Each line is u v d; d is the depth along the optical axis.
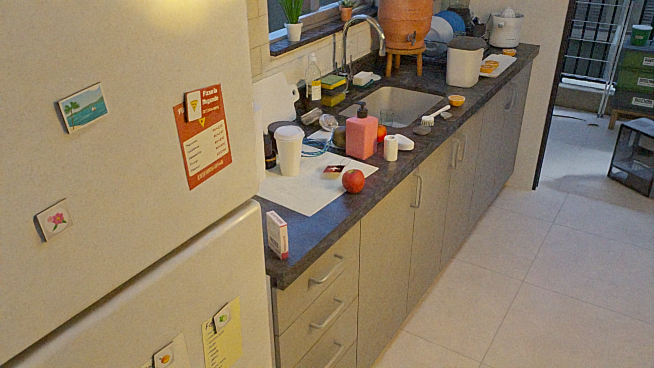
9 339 0.659
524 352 2.298
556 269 2.782
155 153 0.779
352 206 1.583
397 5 2.403
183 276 0.898
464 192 2.606
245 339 1.109
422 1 2.396
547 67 3.112
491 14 3.157
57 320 0.711
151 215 0.803
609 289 2.645
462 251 2.919
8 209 0.616
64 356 0.735
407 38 2.460
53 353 0.720
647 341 2.349
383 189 1.702
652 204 3.327
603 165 3.778
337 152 1.894
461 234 2.763
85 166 0.687
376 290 1.943
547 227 3.115
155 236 0.821
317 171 1.770
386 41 2.544
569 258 2.861
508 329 2.415
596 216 3.213
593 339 2.360
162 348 0.896
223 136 0.892
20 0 0.569
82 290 0.732
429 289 2.652
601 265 2.809
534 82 3.184
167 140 0.792
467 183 2.611
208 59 0.820
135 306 0.823
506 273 2.756
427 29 2.487
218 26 0.820
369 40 2.643
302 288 1.466
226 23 0.833
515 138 3.270
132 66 0.708
